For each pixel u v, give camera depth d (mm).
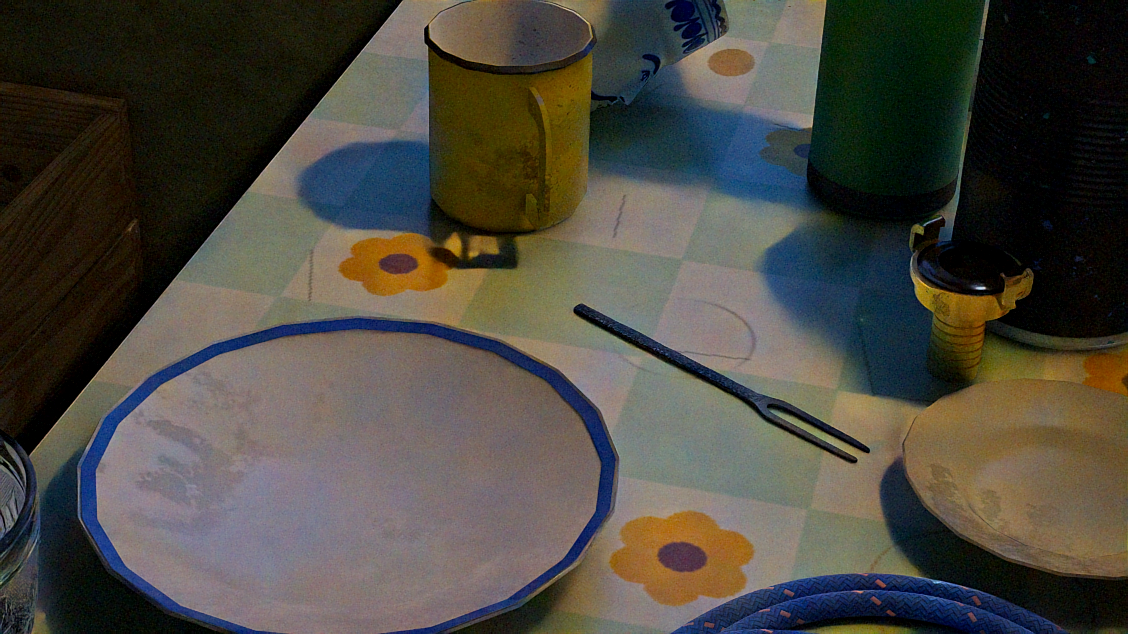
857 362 859
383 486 769
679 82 1093
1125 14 784
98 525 713
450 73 906
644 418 819
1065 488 781
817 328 882
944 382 848
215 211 1873
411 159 1006
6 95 1837
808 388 841
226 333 864
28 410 1731
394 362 819
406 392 812
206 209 1874
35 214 1684
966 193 878
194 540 733
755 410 826
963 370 843
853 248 943
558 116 914
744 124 1051
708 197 982
